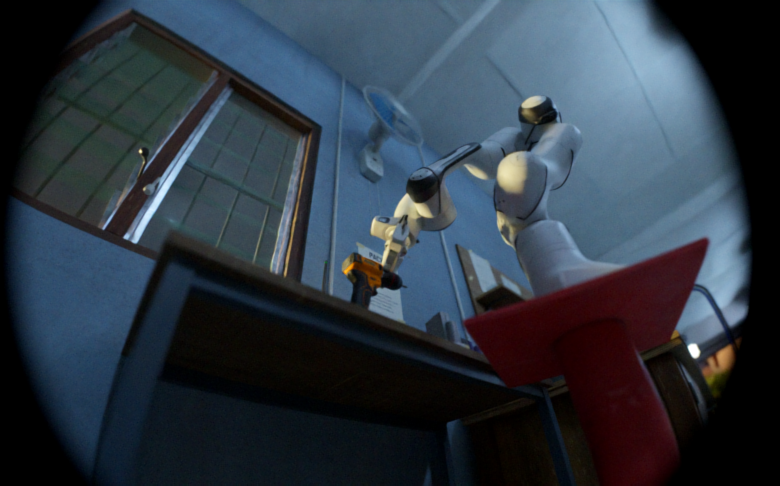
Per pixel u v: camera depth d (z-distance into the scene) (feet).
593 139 9.479
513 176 2.128
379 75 7.955
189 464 1.911
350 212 4.772
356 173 5.562
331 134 5.754
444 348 2.024
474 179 10.496
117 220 2.525
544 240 1.965
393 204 5.841
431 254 5.741
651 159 10.040
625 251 12.972
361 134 6.638
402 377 2.360
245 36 5.728
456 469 3.362
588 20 6.955
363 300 2.271
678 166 10.222
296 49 6.975
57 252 2.014
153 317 1.074
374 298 4.050
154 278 1.373
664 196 11.310
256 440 2.279
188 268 1.263
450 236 6.759
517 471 3.191
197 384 2.099
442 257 5.965
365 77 7.976
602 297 1.382
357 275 2.388
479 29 6.619
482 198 10.145
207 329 1.720
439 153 9.720
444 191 2.747
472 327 1.510
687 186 10.915
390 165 6.738
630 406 1.265
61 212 2.223
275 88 5.355
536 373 2.046
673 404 2.279
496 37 6.744
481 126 9.109
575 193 11.095
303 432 2.548
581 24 7.039
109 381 1.863
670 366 2.422
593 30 7.126
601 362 1.428
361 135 6.609
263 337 1.807
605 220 12.172
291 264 3.567
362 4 6.739
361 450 2.788
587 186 10.872
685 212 11.491
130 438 0.837
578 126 9.123
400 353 1.820
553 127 2.673
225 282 1.353
